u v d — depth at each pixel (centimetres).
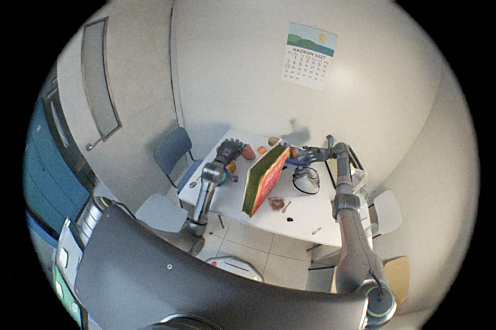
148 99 83.5
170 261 10.4
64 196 64.0
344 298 9.0
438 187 34.2
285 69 74.5
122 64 43.8
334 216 47.0
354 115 80.0
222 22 54.7
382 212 87.1
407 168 73.1
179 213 93.5
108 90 45.8
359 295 9.0
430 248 27.3
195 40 67.3
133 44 40.4
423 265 26.7
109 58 31.1
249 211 65.9
